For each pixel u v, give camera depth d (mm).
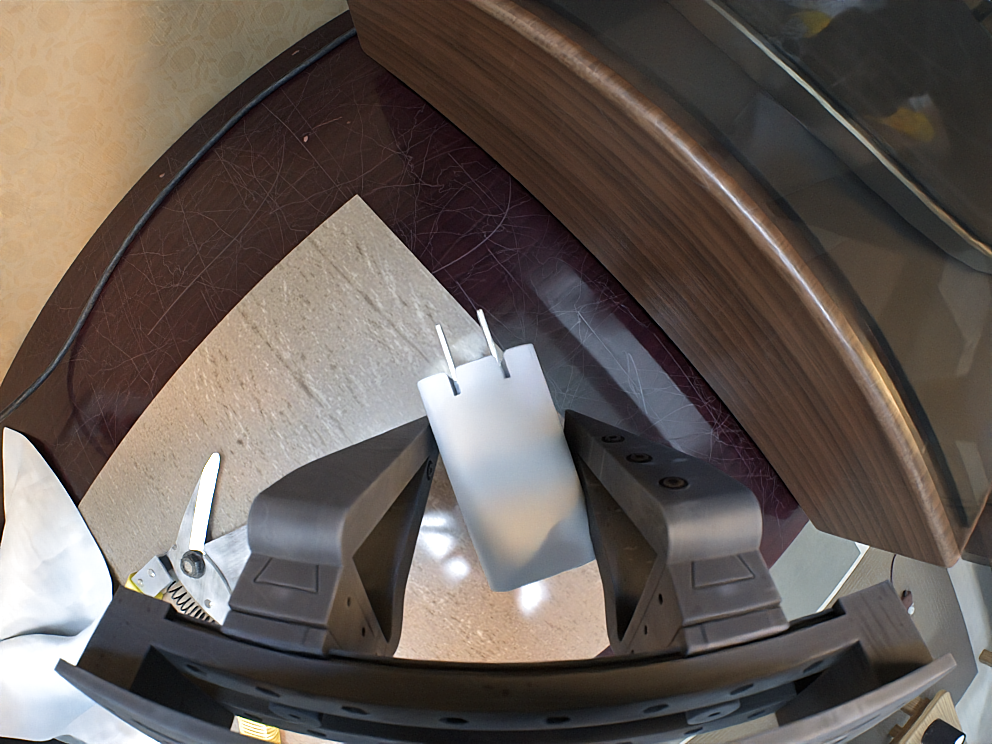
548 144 141
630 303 193
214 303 191
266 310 189
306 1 200
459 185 199
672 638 60
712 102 92
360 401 184
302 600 61
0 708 77
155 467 178
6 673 93
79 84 126
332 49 209
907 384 86
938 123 77
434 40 137
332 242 193
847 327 90
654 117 96
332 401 184
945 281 89
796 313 99
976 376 85
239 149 201
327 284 190
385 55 178
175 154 201
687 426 187
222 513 177
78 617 152
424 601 174
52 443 179
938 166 74
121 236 195
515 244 196
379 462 95
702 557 67
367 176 199
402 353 187
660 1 97
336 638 61
